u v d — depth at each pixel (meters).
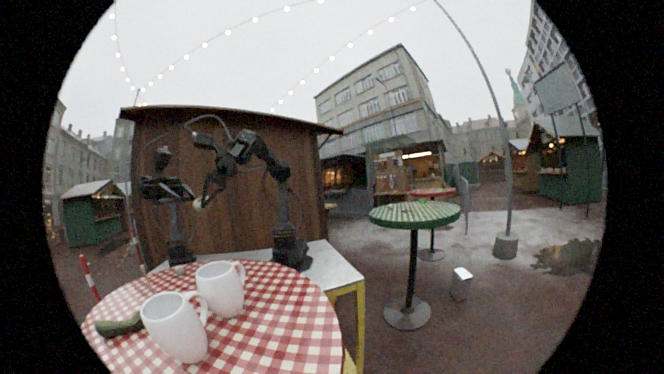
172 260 0.449
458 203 5.036
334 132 2.694
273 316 0.252
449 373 0.357
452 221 0.757
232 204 1.480
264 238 1.699
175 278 0.336
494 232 2.017
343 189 6.419
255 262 0.513
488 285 0.981
